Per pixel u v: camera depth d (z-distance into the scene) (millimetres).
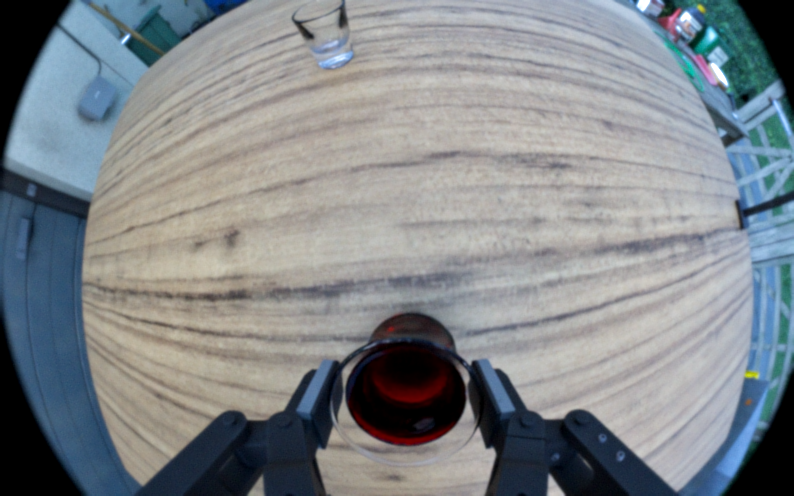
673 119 187
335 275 179
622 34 225
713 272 144
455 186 185
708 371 118
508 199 181
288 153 201
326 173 194
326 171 195
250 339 174
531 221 177
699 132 181
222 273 186
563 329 160
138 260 199
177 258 193
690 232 159
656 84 200
